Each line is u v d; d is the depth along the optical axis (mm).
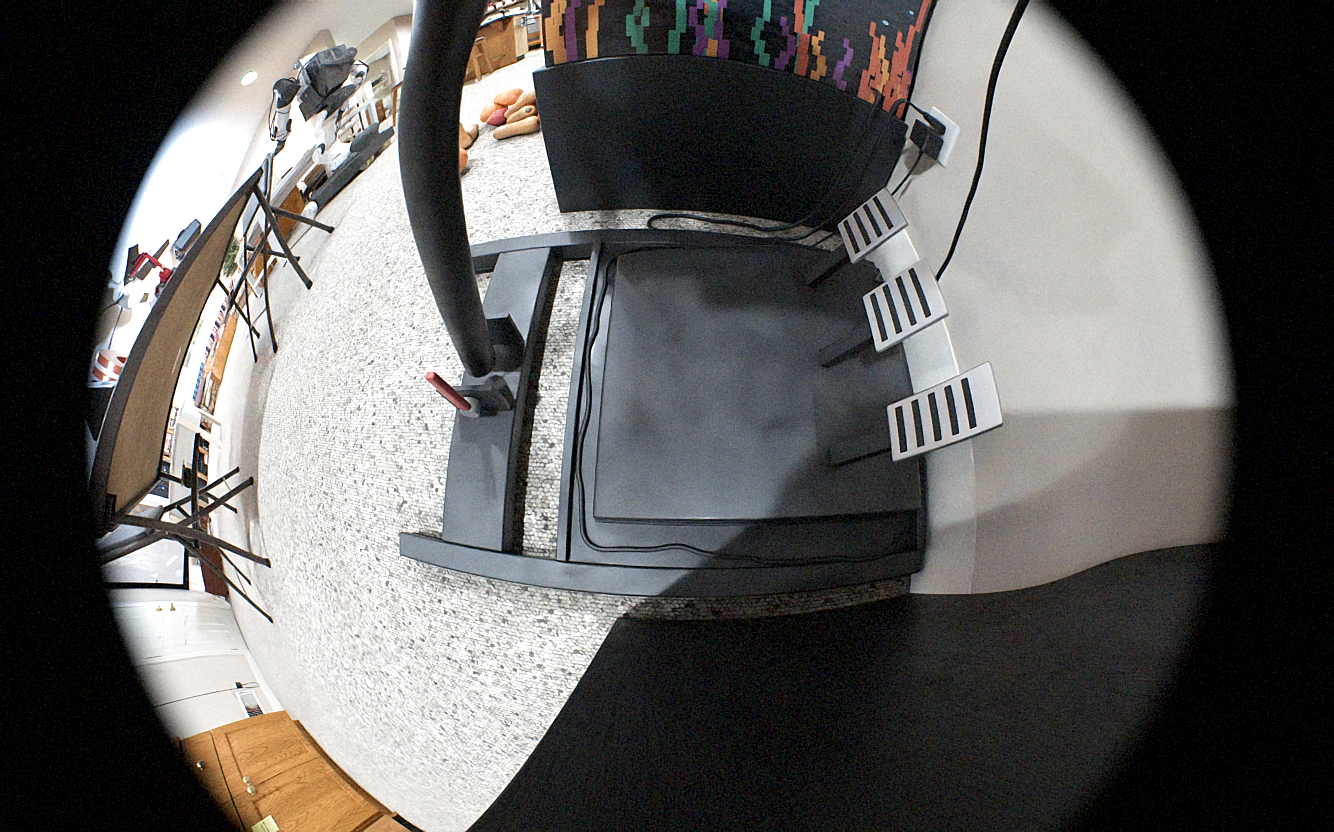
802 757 77
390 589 371
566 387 450
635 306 401
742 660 221
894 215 236
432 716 315
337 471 412
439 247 181
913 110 194
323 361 468
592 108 324
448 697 332
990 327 253
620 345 390
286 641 248
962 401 187
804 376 346
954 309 322
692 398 360
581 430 387
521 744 320
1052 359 139
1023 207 89
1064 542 97
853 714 103
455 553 353
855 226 287
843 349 317
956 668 98
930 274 209
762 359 358
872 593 384
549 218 532
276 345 480
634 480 349
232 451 383
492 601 379
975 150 118
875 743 68
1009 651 67
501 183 572
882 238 256
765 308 372
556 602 383
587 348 412
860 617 306
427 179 122
